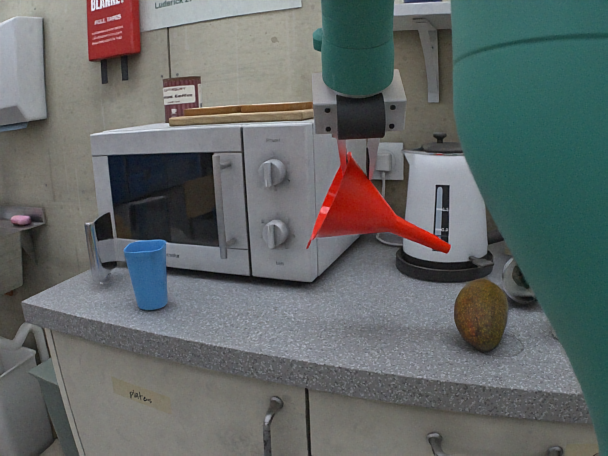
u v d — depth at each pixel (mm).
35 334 1730
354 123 507
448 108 1060
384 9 433
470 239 837
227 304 796
